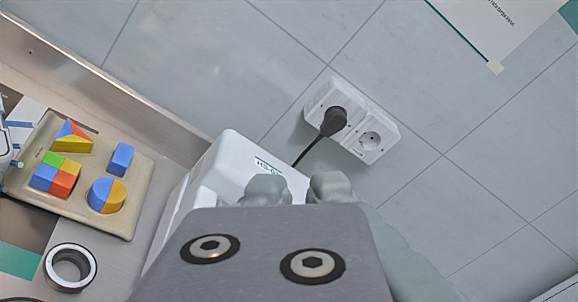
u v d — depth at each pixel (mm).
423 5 641
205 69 701
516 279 1026
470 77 711
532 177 839
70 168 571
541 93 729
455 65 699
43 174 539
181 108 744
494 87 722
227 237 59
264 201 160
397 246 128
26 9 640
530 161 815
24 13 644
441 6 642
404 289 105
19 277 468
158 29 662
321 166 821
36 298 465
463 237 938
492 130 773
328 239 58
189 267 53
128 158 648
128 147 664
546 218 906
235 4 640
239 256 55
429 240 943
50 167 553
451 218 903
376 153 754
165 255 56
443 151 801
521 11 645
